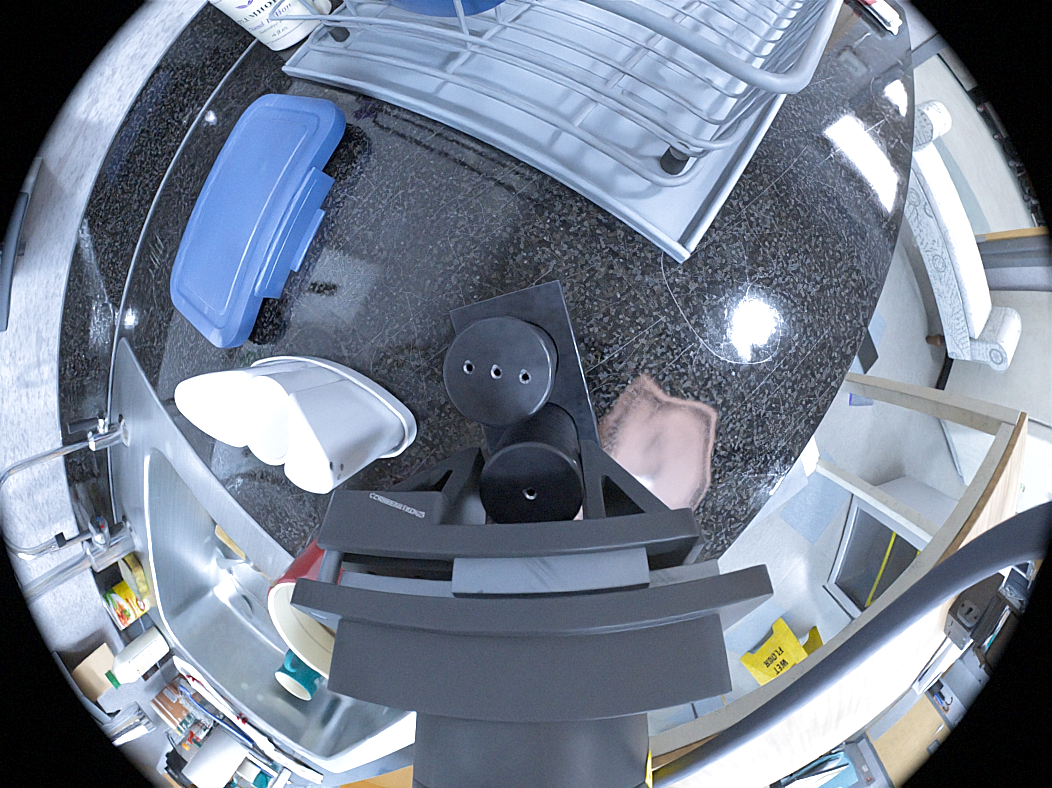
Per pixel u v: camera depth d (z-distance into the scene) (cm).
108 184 12.5
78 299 15.0
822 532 109.8
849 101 14.0
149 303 21.9
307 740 35.8
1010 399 40.9
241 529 23.4
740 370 18.6
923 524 41.5
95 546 18.8
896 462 102.1
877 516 87.1
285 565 23.3
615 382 19.3
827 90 14.2
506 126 17.4
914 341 93.9
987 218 65.7
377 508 8.1
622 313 18.8
